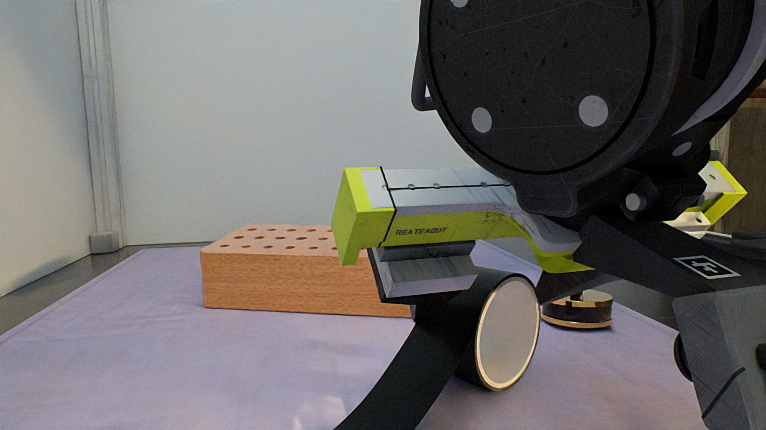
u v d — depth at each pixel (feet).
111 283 1.722
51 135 1.958
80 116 2.228
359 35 2.520
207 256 1.395
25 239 1.743
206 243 2.494
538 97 0.349
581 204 0.361
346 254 0.628
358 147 2.590
